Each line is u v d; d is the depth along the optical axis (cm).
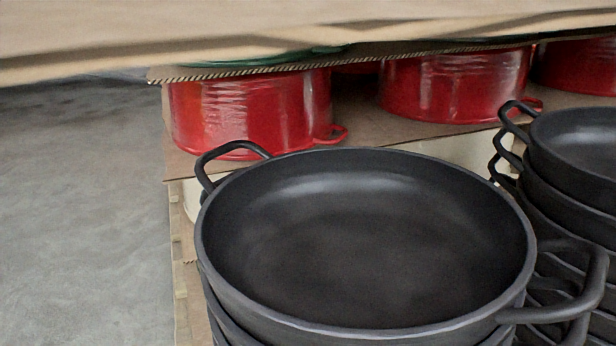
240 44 9.4
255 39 9.4
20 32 9.2
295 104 58.6
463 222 38.9
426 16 11.3
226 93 55.8
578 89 82.6
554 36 65.9
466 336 23.8
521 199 47.5
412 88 70.6
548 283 29.7
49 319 88.9
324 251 38.4
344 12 11.2
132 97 240.2
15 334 85.5
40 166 159.0
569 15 12.1
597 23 12.6
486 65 65.5
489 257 34.6
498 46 61.7
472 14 11.6
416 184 43.1
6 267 105.1
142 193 137.3
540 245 29.2
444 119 69.7
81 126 198.4
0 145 179.8
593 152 54.0
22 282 99.8
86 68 8.5
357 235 40.6
